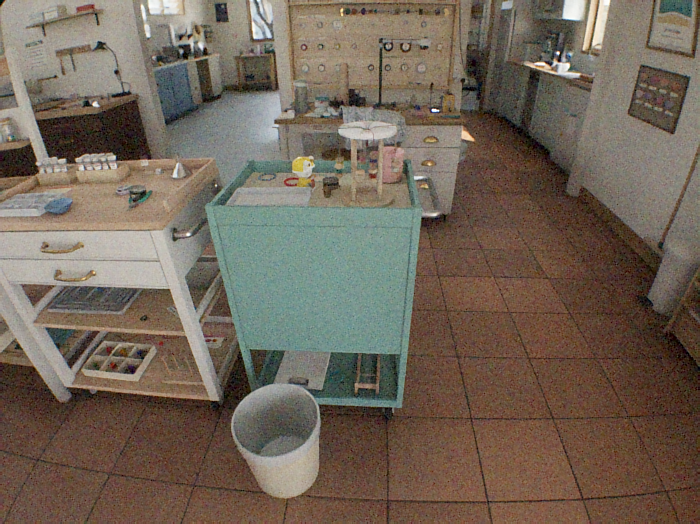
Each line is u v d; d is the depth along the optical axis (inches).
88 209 41.45
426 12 98.92
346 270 40.97
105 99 109.68
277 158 166.86
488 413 57.70
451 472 50.00
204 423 56.75
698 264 66.33
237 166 158.67
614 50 101.79
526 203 123.62
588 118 115.85
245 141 192.40
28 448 51.35
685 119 77.27
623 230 102.94
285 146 101.59
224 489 48.27
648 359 65.41
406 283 41.50
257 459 40.31
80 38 107.45
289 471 42.93
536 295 82.33
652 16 82.51
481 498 46.82
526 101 190.17
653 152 89.72
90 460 50.69
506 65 215.36
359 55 108.06
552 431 54.50
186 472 50.04
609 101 108.26
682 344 66.86
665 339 69.48
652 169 90.45
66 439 53.27
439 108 97.03
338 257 40.08
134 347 60.66
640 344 68.72
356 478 49.64
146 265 41.34
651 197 91.24
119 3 101.80
